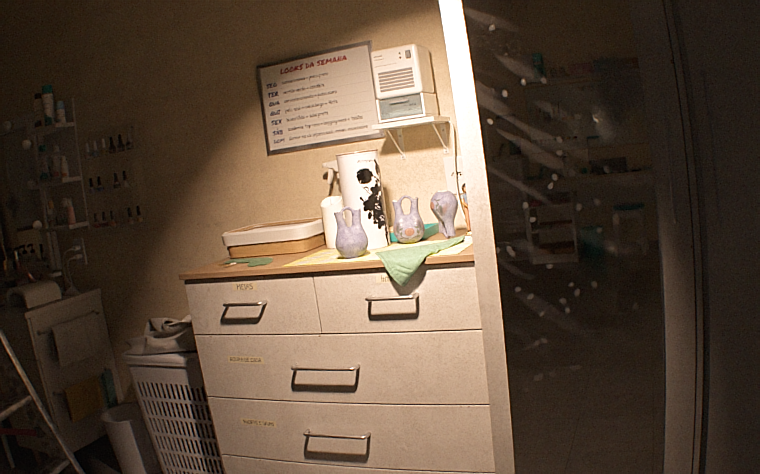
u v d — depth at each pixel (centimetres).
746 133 121.2
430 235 200.9
